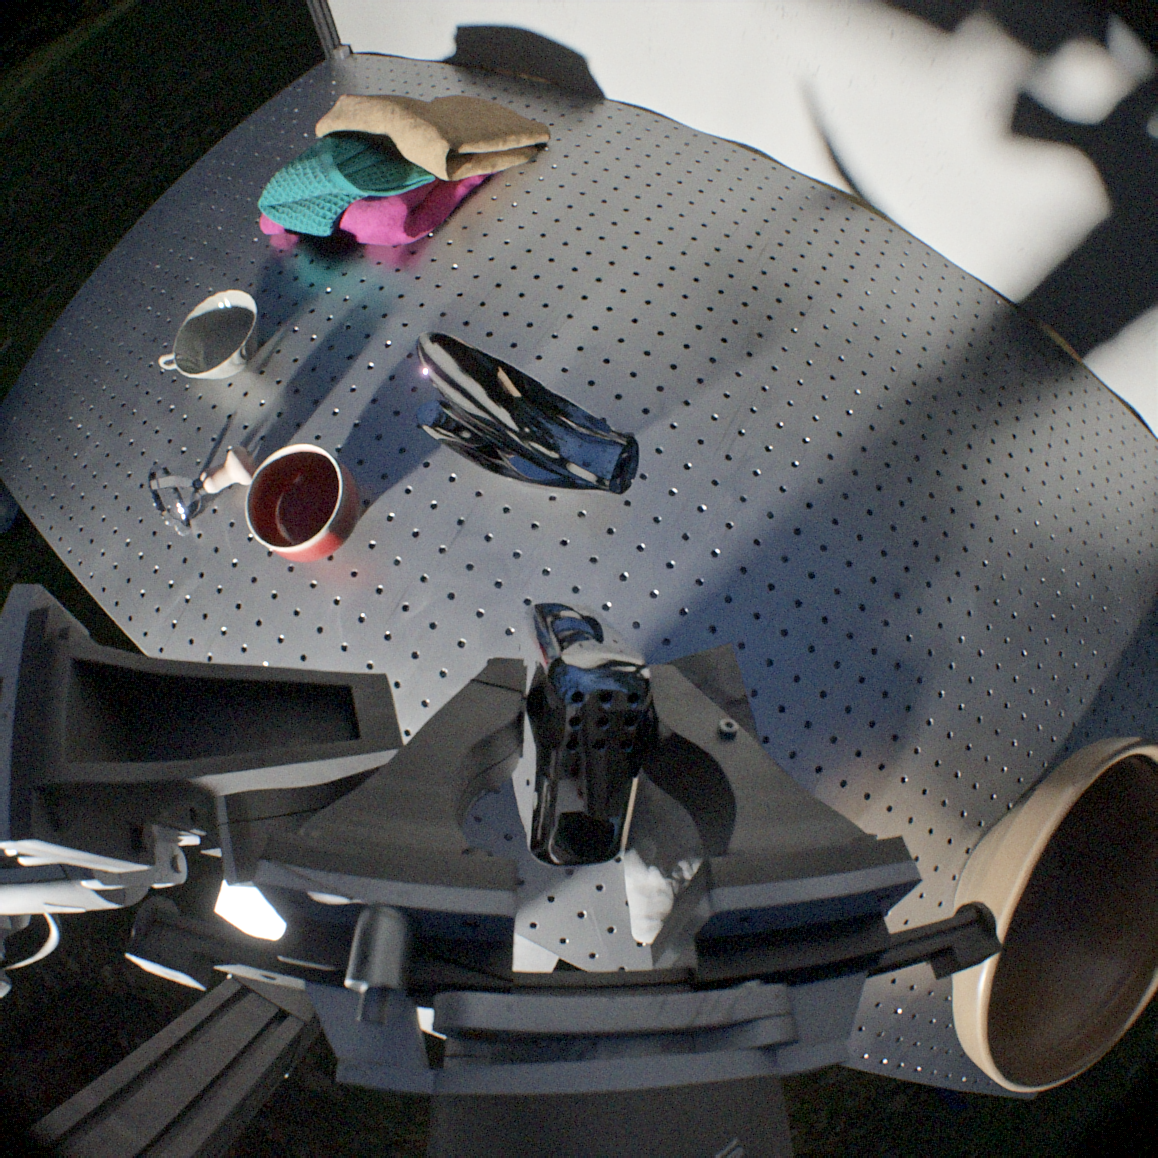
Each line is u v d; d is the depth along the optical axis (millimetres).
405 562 391
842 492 401
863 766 358
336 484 392
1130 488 405
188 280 462
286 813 162
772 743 363
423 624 382
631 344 428
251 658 377
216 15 1920
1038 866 324
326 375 426
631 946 334
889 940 75
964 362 430
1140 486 406
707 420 413
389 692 113
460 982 69
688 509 398
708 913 74
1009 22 200
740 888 75
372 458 409
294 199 401
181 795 82
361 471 407
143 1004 893
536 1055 57
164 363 399
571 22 417
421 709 370
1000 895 228
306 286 448
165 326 446
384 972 60
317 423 416
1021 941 307
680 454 407
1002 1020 248
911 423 415
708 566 390
